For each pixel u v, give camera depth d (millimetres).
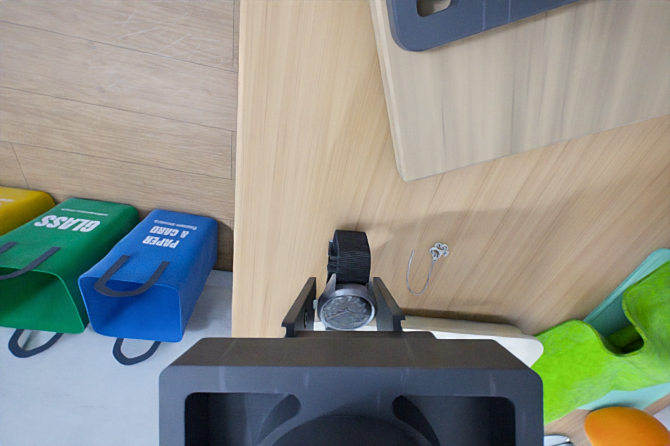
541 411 70
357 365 73
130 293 759
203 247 1039
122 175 1056
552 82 122
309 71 132
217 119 961
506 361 74
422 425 77
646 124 150
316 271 198
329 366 73
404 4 97
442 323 220
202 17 811
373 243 187
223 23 820
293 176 159
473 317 231
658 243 195
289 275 199
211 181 1082
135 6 793
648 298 218
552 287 215
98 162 1027
